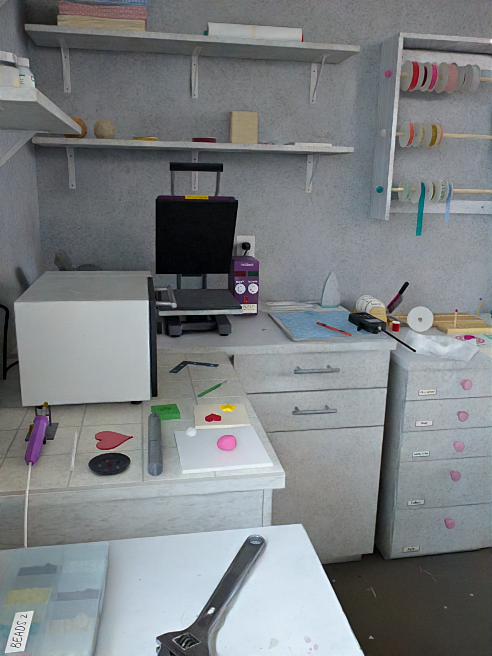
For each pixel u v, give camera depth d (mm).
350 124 2170
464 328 2122
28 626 655
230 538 886
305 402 1753
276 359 1702
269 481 950
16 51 1732
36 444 974
